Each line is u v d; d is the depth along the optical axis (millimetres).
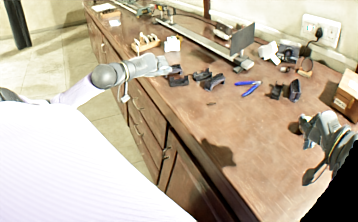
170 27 1190
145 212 97
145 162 886
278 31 568
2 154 192
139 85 909
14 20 3122
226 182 199
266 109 318
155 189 134
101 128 1462
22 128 250
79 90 540
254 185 134
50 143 223
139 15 1596
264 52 530
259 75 470
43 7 4730
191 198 325
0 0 4624
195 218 254
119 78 507
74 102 561
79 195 132
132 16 1686
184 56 832
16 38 3166
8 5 3060
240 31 562
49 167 176
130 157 1067
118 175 159
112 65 536
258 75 474
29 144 218
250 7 777
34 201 122
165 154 590
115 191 134
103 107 1751
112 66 535
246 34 569
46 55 3362
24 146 213
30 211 107
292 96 270
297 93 255
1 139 222
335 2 215
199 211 253
